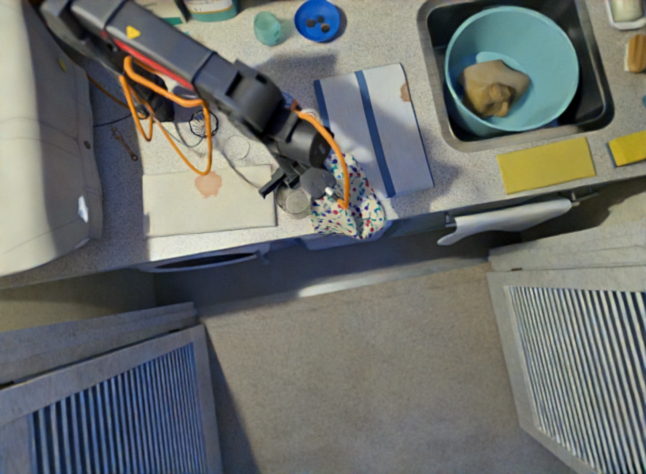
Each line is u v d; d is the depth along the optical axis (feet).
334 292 5.587
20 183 1.970
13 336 2.477
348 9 2.933
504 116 3.325
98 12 1.411
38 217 1.983
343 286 5.584
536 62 3.250
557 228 4.741
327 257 5.651
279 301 5.575
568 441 4.181
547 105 3.134
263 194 2.106
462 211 3.949
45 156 2.075
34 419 5.391
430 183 2.742
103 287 4.399
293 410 5.387
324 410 5.384
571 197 3.066
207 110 1.718
